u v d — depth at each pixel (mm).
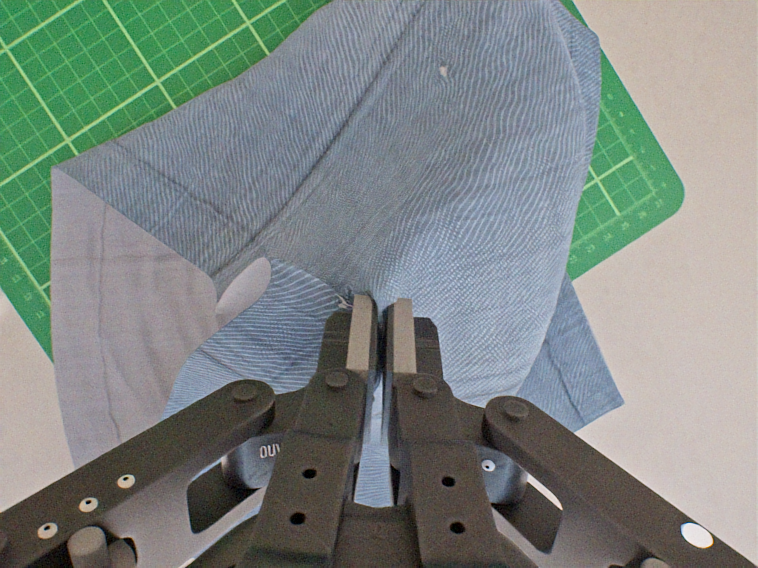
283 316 173
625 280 292
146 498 99
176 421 112
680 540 96
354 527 95
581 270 288
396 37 220
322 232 215
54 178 265
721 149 291
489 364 196
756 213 293
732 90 289
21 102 274
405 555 91
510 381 203
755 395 298
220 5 275
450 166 180
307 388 124
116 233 278
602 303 292
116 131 277
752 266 294
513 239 178
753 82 289
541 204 181
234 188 245
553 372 290
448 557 84
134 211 246
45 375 284
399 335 146
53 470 287
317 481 95
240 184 244
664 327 294
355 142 225
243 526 95
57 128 275
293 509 90
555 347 289
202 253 241
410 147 201
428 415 119
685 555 93
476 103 192
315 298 168
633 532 97
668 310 294
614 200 287
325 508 91
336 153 230
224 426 112
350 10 228
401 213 172
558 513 124
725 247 293
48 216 277
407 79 216
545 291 192
